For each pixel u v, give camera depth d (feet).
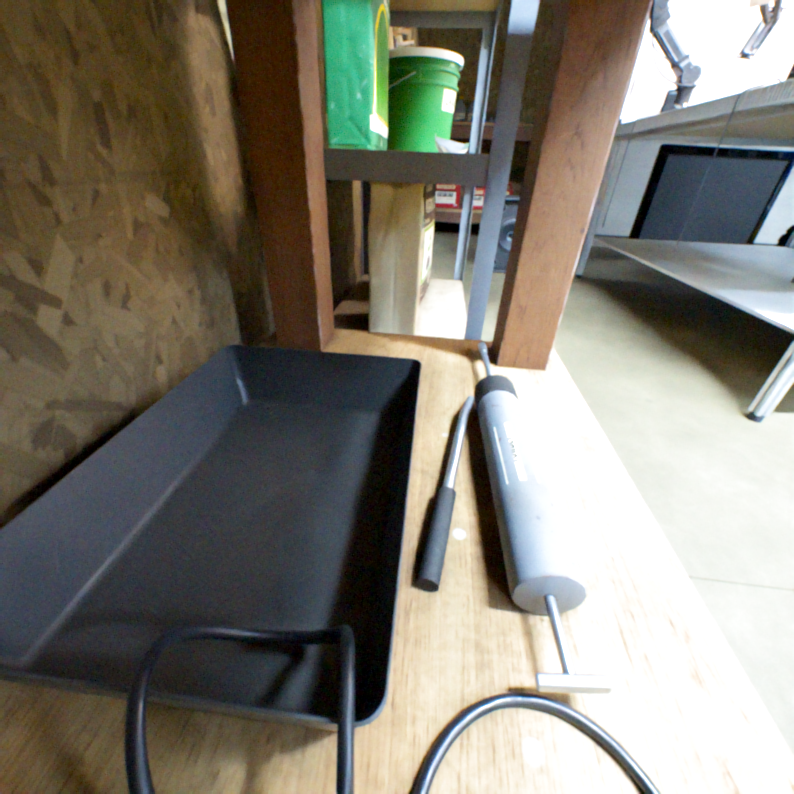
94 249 1.332
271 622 0.908
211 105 1.896
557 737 0.746
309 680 0.809
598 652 0.882
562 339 4.406
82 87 1.234
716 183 7.923
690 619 0.955
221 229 2.082
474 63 10.439
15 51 1.039
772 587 1.797
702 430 2.900
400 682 0.817
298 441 1.505
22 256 1.105
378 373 1.628
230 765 0.695
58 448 1.269
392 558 0.860
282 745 0.722
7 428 1.108
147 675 0.569
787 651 1.550
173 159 1.671
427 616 0.939
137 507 1.126
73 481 0.954
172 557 1.047
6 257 1.064
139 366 1.589
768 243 11.650
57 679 0.575
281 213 1.858
